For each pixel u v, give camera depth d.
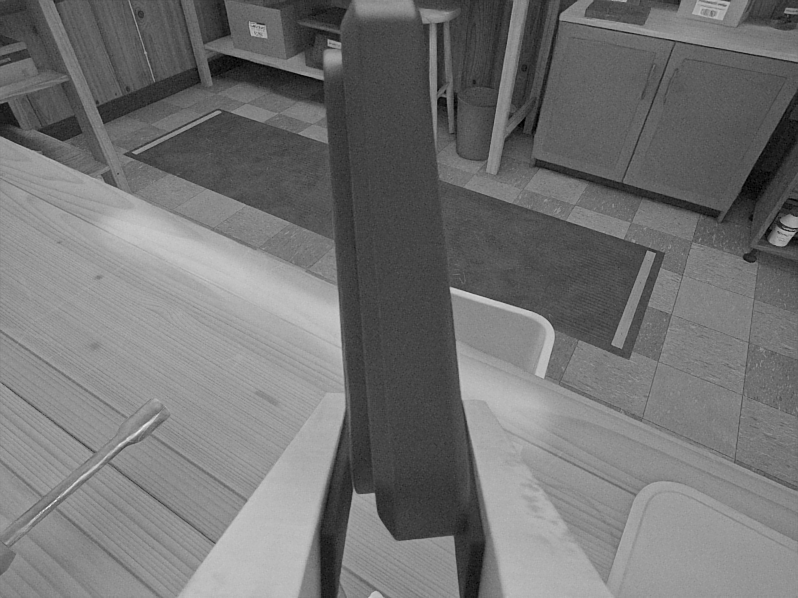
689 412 1.370
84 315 0.363
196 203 2.043
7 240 0.423
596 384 1.431
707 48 1.680
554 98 2.036
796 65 1.588
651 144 1.948
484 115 2.170
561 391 0.323
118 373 0.327
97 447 0.289
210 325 0.359
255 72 3.062
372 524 0.261
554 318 1.610
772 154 2.104
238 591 0.052
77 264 0.403
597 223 1.996
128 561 0.246
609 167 2.086
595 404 0.317
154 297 0.378
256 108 2.697
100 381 0.322
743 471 0.286
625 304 1.662
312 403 0.313
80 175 0.499
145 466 0.281
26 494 0.269
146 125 2.530
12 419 0.301
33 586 0.237
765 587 0.241
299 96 2.820
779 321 1.625
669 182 1.998
